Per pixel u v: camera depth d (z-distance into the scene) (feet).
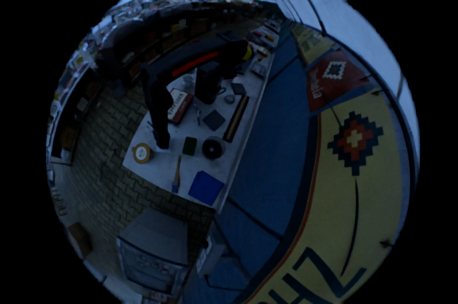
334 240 0.428
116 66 1.816
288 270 0.582
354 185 0.516
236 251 1.879
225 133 2.071
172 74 0.533
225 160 2.070
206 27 5.368
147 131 1.574
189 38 4.959
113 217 2.352
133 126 3.573
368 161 0.422
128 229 1.366
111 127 3.016
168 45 3.994
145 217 2.388
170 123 1.788
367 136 0.462
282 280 0.501
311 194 0.949
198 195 1.758
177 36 3.938
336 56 0.828
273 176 2.274
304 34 2.206
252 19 11.559
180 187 1.704
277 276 0.593
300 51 2.175
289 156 2.041
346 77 0.735
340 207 0.567
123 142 3.296
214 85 1.549
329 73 1.076
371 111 0.400
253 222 2.048
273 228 1.523
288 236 0.922
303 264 0.516
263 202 2.158
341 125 0.840
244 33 7.960
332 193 0.716
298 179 1.587
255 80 2.721
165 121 0.997
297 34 2.932
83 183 1.595
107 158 2.794
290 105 2.671
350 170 0.606
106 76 2.341
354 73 0.559
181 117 1.776
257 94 2.635
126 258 0.790
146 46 2.514
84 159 1.879
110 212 2.334
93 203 1.797
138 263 1.223
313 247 0.569
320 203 0.794
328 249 0.418
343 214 0.501
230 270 1.550
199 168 1.877
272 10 13.554
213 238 1.406
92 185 2.022
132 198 3.133
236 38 0.560
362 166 0.481
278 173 2.174
